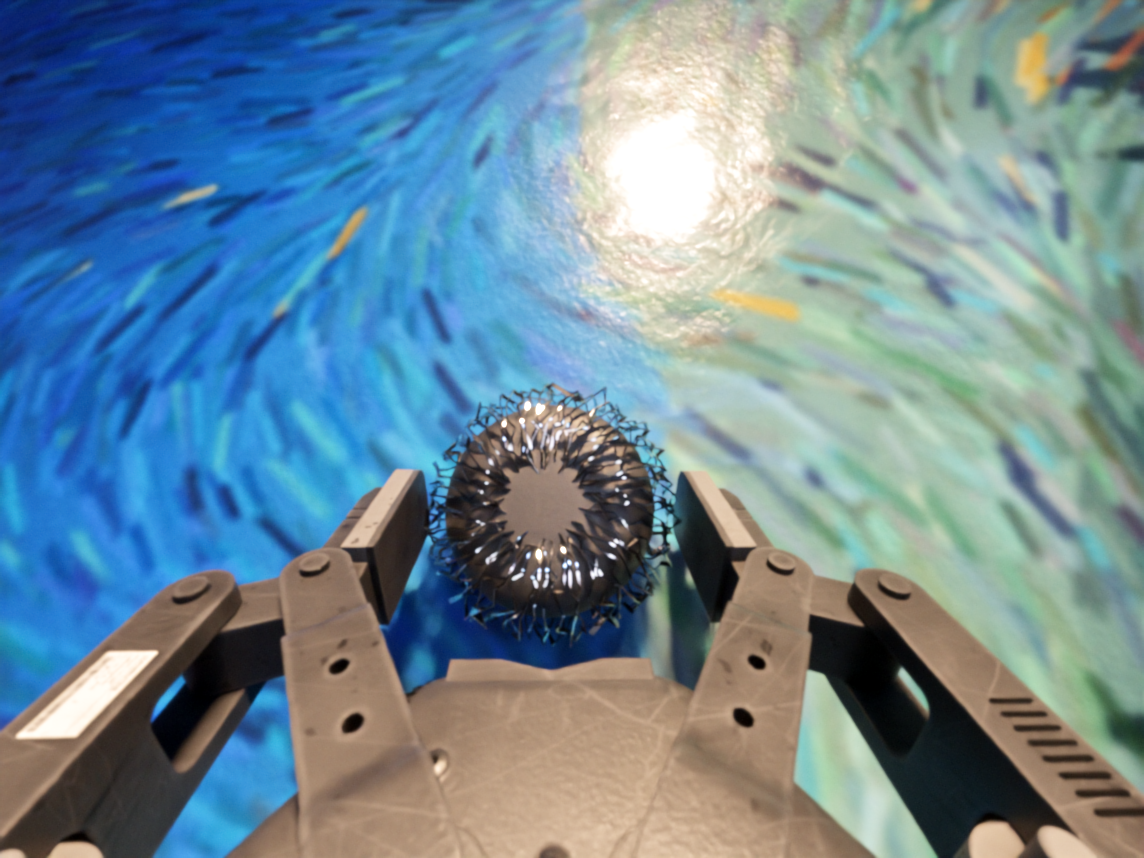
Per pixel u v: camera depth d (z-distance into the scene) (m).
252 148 0.197
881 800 0.117
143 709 0.060
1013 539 0.131
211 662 0.075
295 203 0.187
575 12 0.205
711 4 0.199
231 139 0.200
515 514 0.113
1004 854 0.050
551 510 0.113
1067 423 0.139
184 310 0.176
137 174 0.198
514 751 0.053
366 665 0.057
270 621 0.076
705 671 0.057
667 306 0.160
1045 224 0.158
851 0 0.194
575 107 0.189
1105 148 0.164
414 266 0.174
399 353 0.164
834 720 0.122
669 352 0.155
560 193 0.178
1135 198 0.158
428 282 0.171
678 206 0.172
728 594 0.094
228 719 0.076
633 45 0.196
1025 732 0.056
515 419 0.122
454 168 0.185
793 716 0.052
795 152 0.174
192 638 0.068
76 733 0.053
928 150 0.170
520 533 0.112
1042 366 0.144
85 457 0.162
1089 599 0.125
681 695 0.061
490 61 0.201
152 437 0.162
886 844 0.114
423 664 0.134
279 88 0.206
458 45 0.205
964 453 0.139
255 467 0.156
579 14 0.204
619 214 0.173
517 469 0.115
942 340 0.149
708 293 0.160
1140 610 0.124
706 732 0.050
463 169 0.185
